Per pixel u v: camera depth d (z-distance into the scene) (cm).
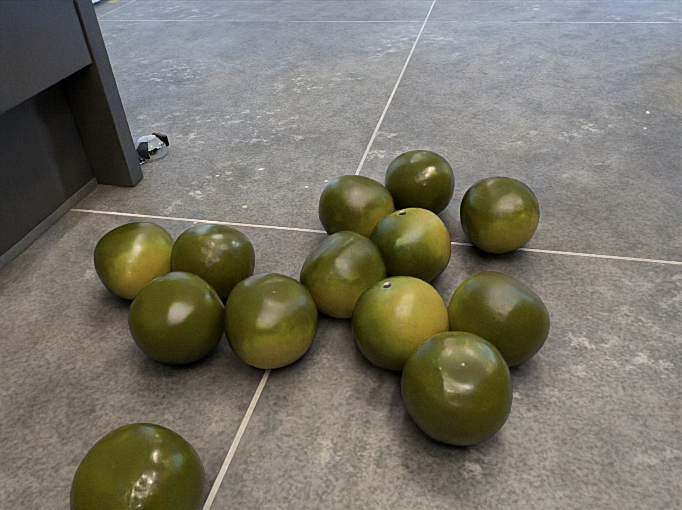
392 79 95.0
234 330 41.5
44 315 51.8
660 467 36.4
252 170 71.9
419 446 38.6
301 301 42.5
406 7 132.1
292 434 40.0
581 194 63.0
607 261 53.3
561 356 44.3
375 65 101.1
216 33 123.6
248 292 42.2
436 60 101.3
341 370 44.4
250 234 60.4
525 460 37.3
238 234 49.9
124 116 66.8
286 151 75.7
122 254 48.1
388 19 124.7
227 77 100.5
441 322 41.4
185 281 43.7
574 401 40.8
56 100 62.8
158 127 84.5
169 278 44.1
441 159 58.0
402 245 47.9
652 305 48.3
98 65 61.5
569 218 59.4
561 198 62.5
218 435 40.3
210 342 43.7
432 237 48.1
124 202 67.3
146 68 107.1
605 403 40.5
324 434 39.8
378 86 92.8
